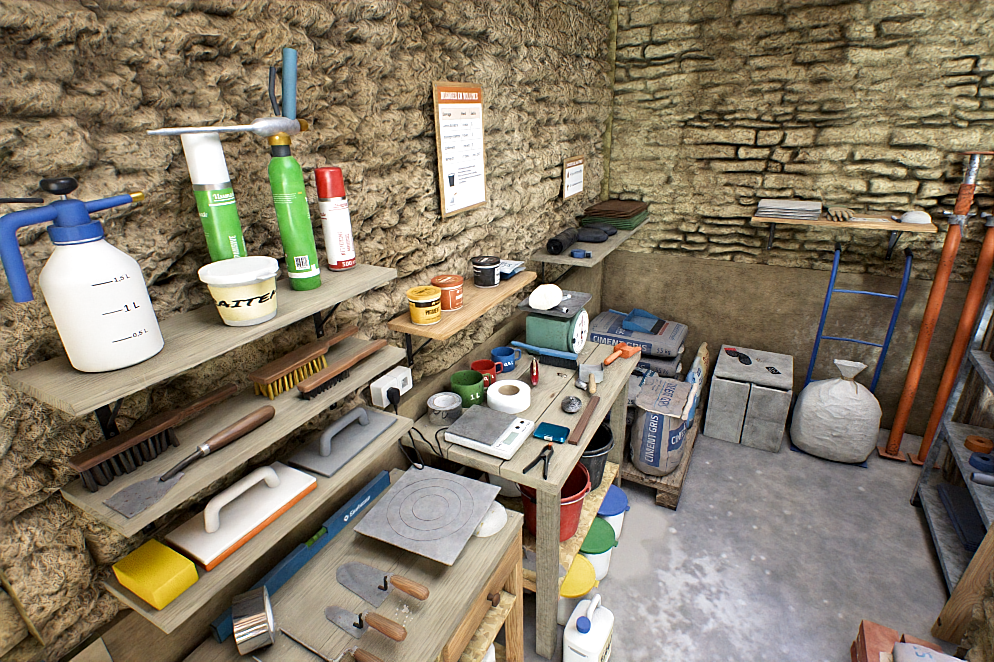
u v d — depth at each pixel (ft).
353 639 3.772
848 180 8.971
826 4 8.328
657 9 9.390
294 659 3.646
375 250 4.887
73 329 2.431
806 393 9.248
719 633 6.311
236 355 3.791
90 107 2.842
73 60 2.778
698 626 6.404
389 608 4.000
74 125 2.736
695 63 9.428
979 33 7.620
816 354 9.511
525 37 6.812
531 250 8.323
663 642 6.226
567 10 7.728
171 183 3.202
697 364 9.916
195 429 3.343
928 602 6.616
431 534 4.337
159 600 2.908
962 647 5.225
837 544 7.521
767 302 10.291
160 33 3.067
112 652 3.263
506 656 5.631
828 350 10.076
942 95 8.062
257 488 3.734
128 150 3.014
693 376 9.504
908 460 9.224
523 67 7.000
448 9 5.436
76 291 2.365
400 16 4.731
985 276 8.104
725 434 9.865
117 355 2.530
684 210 10.413
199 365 3.583
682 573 7.132
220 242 3.179
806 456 9.405
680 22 9.365
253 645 3.570
